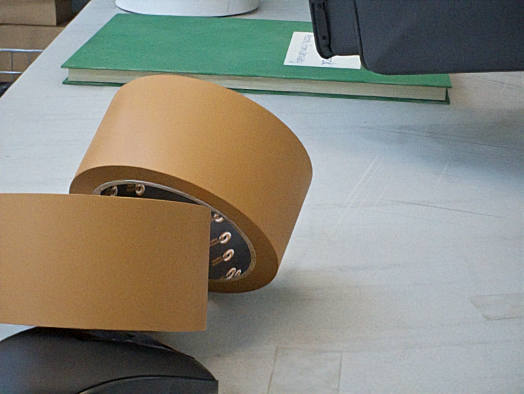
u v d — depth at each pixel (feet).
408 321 1.847
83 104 2.957
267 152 1.733
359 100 3.069
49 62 3.364
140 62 3.158
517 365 1.714
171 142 1.690
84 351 1.465
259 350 1.742
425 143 2.734
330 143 2.710
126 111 1.757
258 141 1.727
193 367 1.554
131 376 1.455
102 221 1.499
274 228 1.732
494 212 2.318
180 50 3.302
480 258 2.096
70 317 1.485
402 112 2.976
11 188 2.363
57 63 3.354
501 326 1.837
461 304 1.911
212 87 1.738
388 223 2.245
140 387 1.459
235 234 1.919
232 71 3.092
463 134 2.814
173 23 3.647
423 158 2.628
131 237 1.510
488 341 1.787
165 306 1.535
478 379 1.672
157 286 1.527
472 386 1.652
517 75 3.397
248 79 3.101
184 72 3.083
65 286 1.488
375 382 1.659
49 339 1.479
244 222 1.703
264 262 1.782
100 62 3.148
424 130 2.833
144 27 3.581
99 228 1.498
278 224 1.742
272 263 1.777
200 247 1.601
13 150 2.594
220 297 1.912
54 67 3.309
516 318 1.865
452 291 1.959
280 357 1.723
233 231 1.926
